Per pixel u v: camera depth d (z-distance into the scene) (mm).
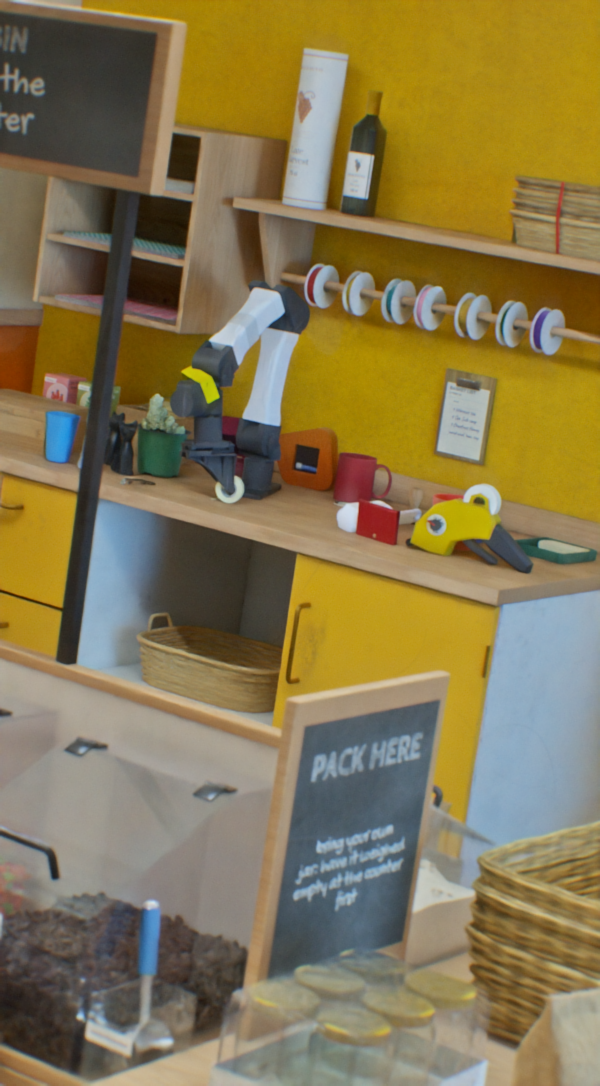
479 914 2644
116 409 5881
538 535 5452
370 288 5600
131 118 2754
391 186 5638
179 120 5961
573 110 5370
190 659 5632
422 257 5603
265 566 5872
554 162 5403
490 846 5015
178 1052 2621
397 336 5651
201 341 5960
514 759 5016
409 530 5320
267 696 5354
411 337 5630
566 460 5426
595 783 5314
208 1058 2481
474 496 5038
